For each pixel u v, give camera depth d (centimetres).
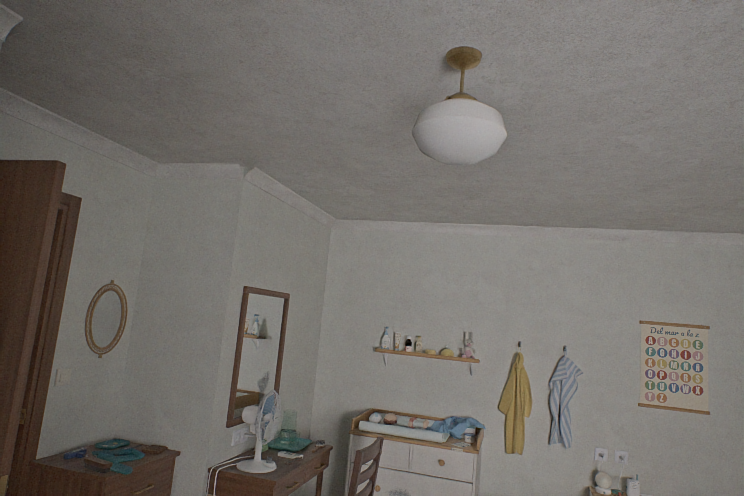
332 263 433.5
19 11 152.8
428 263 411.2
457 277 403.1
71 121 246.7
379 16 138.7
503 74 163.8
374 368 409.1
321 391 417.9
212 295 289.5
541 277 386.0
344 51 158.6
